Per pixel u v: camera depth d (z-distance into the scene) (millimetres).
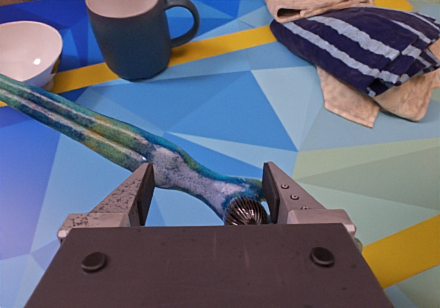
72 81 400
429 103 388
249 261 79
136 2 391
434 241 293
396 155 345
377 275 275
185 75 409
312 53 385
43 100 147
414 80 374
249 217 138
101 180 323
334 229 91
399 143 354
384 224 301
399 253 286
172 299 69
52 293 70
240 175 329
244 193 165
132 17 324
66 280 74
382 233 296
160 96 388
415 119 364
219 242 86
